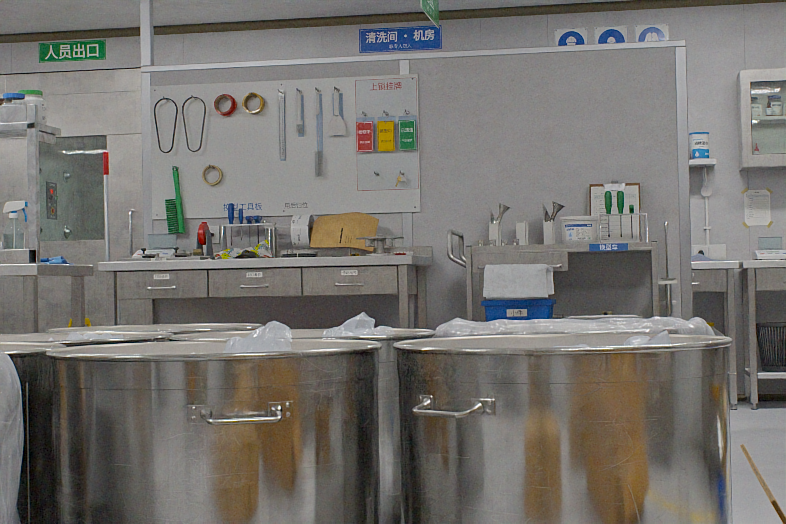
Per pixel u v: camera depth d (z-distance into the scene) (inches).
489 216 257.91
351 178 262.02
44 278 361.65
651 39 337.10
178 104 268.18
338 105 261.13
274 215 264.49
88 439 101.14
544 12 341.73
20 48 365.47
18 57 365.52
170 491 98.33
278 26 353.35
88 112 360.34
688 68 335.57
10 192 363.69
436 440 101.89
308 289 241.36
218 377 98.40
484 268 235.59
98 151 415.19
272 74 265.58
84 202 415.68
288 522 99.77
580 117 255.33
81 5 329.72
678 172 252.08
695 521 99.84
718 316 333.34
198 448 98.26
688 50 335.65
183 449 98.29
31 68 364.84
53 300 361.11
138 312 357.05
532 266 233.71
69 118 361.22
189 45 357.45
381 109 261.26
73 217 407.48
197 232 258.05
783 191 331.23
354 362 104.56
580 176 255.14
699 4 335.31
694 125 335.09
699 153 328.39
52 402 106.75
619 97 254.17
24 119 190.47
